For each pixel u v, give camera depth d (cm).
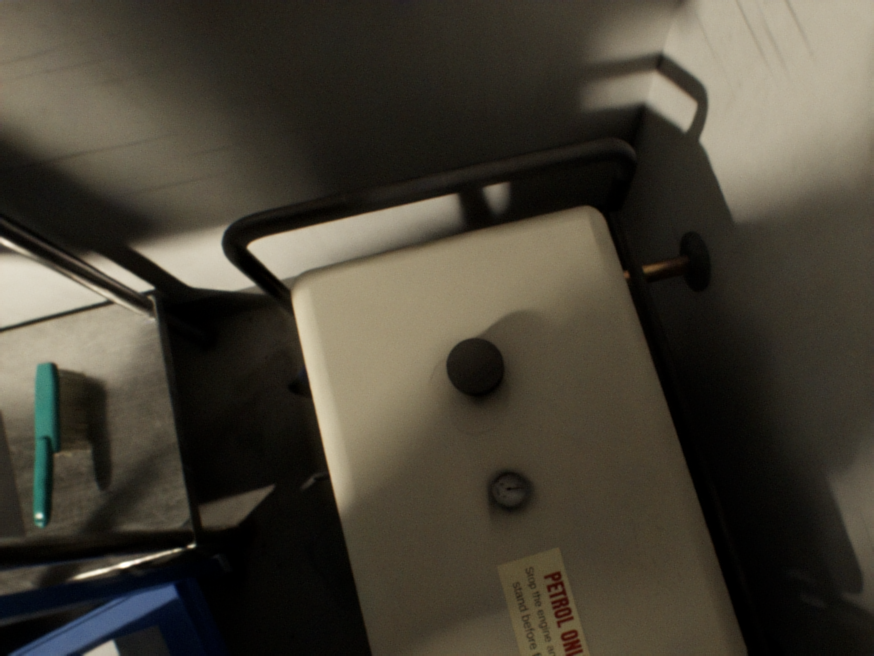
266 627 104.6
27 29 49.1
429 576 54.3
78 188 69.8
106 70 55.7
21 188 66.8
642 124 91.0
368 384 57.5
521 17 64.9
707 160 73.6
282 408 112.8
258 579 106.2
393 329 58.8
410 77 69.0
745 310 74.8
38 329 92.4
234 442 110.7
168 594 84.2
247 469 109.9
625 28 71.0
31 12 47.9
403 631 53.2
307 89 66.0
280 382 113.8
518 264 61.3
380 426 56.8
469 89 73.9
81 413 89.6
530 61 72.1
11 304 88.9
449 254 60.9
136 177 71.2
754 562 94.8
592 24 68.9
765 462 81.0
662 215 93.5
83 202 72.4
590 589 55.3
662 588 55.8
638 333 61.4
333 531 109.0
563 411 58.5
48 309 93.6
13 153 61.6
